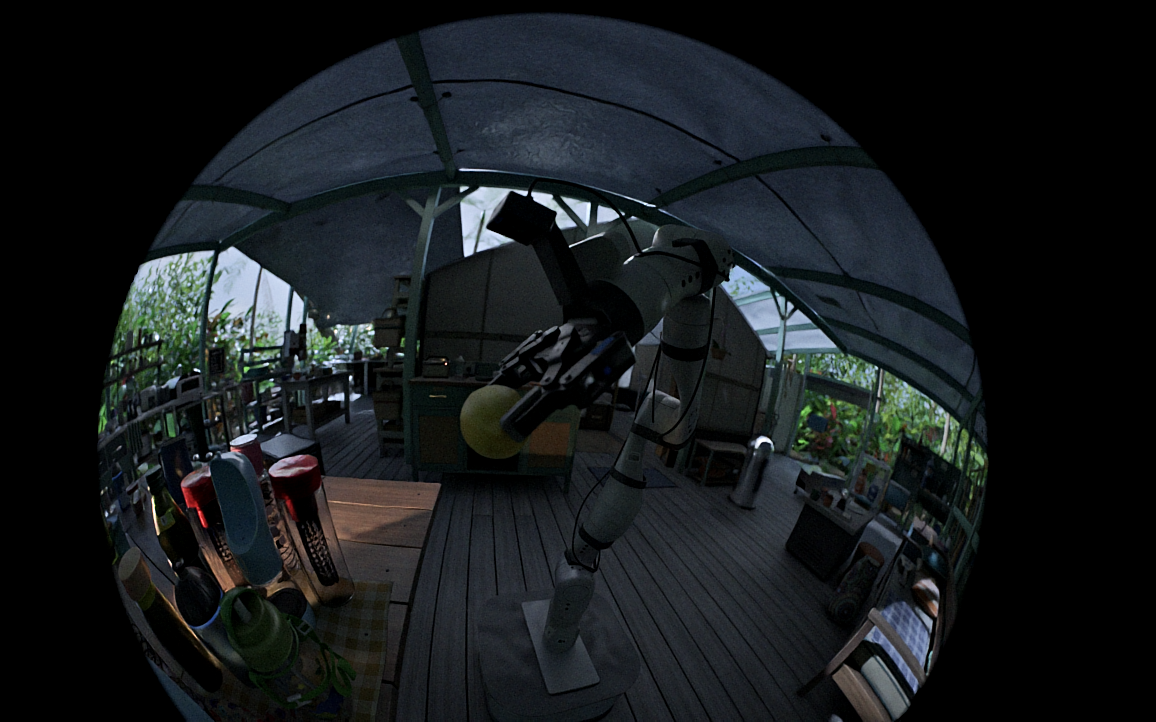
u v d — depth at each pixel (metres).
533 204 0.146
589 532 0.573
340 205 1.541
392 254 2.841
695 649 0.933
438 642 0.913
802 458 5.313
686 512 2.188
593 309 0.201
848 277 1.061
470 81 0.349
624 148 0.990
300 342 3.703
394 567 0.397
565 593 0.580
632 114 0.584
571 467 2.245
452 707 0.653
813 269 1.462
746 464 2.287
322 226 1.757
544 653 0.673
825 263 1.163
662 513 2.146
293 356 3.519
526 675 0.603
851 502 1.378
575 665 0.638
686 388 0.381
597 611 0.855
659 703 0.700
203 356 1.366
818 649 0.696
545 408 0.190
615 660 0.663
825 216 0.576
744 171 0.686
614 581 1.389
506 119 0.774
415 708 0.609
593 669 0.625
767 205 0.949
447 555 1.439
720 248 0.203
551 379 0.183
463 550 1.502
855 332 1.932
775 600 1.144
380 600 0.326
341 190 1.280
